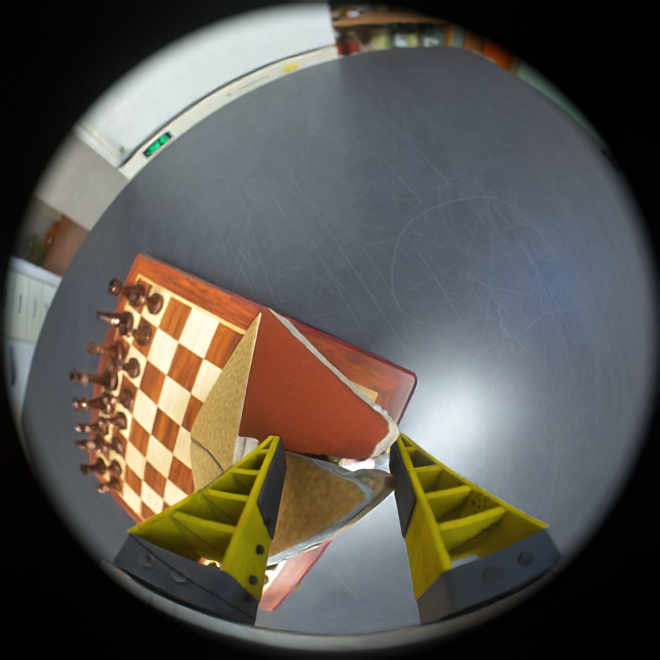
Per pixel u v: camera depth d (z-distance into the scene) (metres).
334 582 0.169
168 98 0.268
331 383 0.099
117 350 0.195
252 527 0.052
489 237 0.203
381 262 0.212
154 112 0.277
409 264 0.209
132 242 0.263
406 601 0.152
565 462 0.156
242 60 0.277
